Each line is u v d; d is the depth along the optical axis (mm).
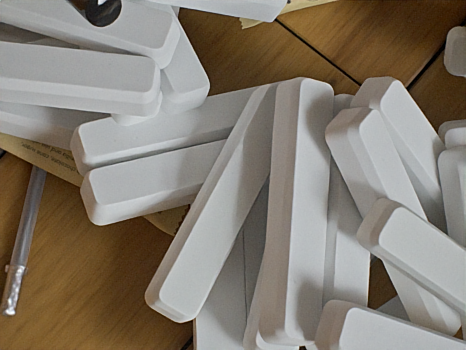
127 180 484
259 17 541
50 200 549
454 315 490
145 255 541
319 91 474
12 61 466
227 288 496
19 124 512
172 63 497
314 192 463
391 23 579
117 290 535
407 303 487
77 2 438
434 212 500
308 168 464
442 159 482
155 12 477
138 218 546
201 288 466
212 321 488
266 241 466
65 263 539
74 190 550
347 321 431
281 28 578
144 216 528
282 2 538
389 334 439
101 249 541
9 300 524
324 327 439
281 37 576
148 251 541
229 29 577
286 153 465
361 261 471
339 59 572
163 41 472
